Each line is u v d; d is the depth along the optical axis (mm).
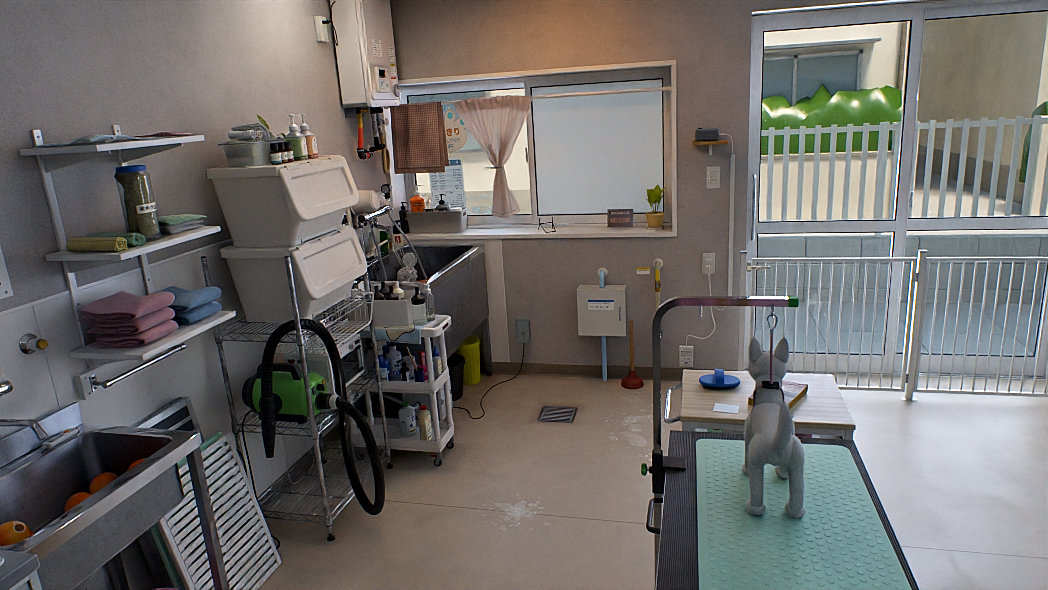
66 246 1961
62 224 2027
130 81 2281
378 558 2637
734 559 1324
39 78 1963
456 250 4156
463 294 3789
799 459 1403
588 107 3988
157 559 2258
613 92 3756
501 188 4056
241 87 2840
